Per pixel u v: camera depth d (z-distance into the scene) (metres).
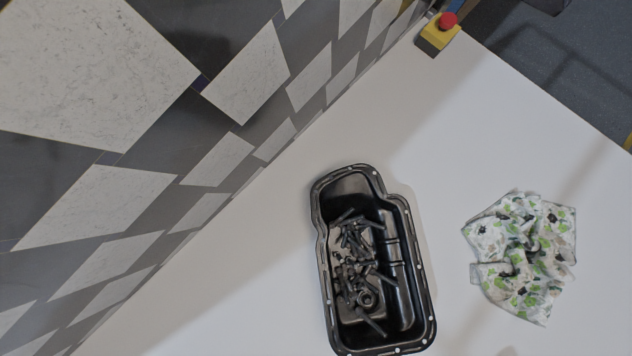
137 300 0.453
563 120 0.551
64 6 0.104
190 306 0.452
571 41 1.520
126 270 0.352
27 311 0.242
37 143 0.135
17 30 0.098
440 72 0.573
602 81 1.460
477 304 0.462
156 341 0.439
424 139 0.535
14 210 0.154
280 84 0.298
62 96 0.128
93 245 0.246
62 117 0.135
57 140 0.143
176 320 0.447
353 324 0.447
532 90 0.566
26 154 0.135
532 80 1.453
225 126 0.272
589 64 1.485
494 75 0.574
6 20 0.094
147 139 0.196
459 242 0.487
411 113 0.548
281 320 0.450
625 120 1.405
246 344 0.440
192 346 0.438
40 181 0.153
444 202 0.504
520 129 0.544
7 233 0.162
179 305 0.453
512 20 1.548
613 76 1.469
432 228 0.492
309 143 0.528
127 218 0.257
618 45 1.520
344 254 0.477
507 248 0.480
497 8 1.567
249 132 0.330
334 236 0.484
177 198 0.310
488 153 0.530
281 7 0.203
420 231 0.490
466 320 0.455
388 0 0.363
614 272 0.479
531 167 0.525
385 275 0.451
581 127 0.548
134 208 0.253
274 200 0.499
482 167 0.523
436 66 0.576
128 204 0.240
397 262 0.428
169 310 0.450
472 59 0.582
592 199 0.511
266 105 0.310
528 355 0.444
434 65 0.577
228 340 0.441
